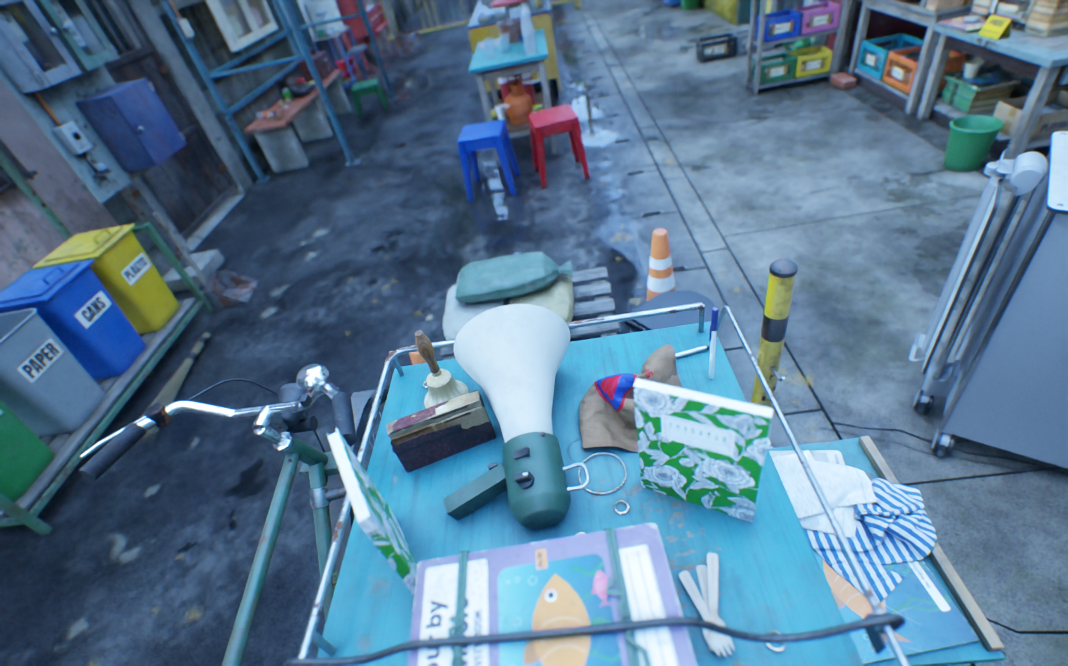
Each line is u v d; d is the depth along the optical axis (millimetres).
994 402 1481
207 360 2826
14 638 1770
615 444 782
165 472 2239
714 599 599
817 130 3614
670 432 626
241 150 4793
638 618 514
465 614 547
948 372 1698
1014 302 1296
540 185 3748
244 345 2871
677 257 2763
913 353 1737
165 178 3910
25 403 2202
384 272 3204
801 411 1896
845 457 1088
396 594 682
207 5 4616
